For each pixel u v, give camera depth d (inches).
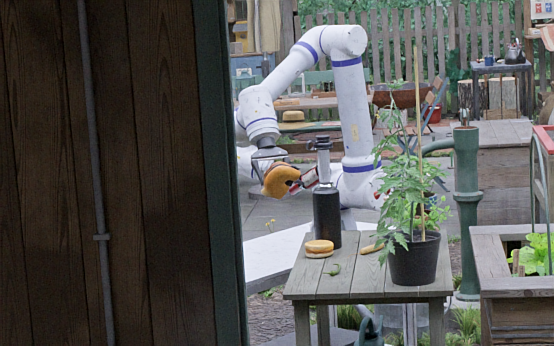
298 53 195.54
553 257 157.69
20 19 91.83
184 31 89.26
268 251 199.91
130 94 91.13
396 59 532.56
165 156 91.50
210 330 93.51
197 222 92.00
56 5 90.99
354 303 156.01
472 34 523.29
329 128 402.61
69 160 93.24
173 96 90.44
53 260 95.19
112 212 93.32
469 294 242.33
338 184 201.66
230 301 92.52
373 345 176.59
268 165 182.79
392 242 150.57
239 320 92.96
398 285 153.80
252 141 155.23
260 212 367.53
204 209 91.67
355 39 191.94
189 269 92.89
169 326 94.18
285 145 393.19
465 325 232.29
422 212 153.00
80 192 93.57
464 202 238.67
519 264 165.25
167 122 90.94
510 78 503.32
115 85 91.24
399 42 530.75
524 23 511.59
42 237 95.00
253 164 153.19
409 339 210.32
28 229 95.12
